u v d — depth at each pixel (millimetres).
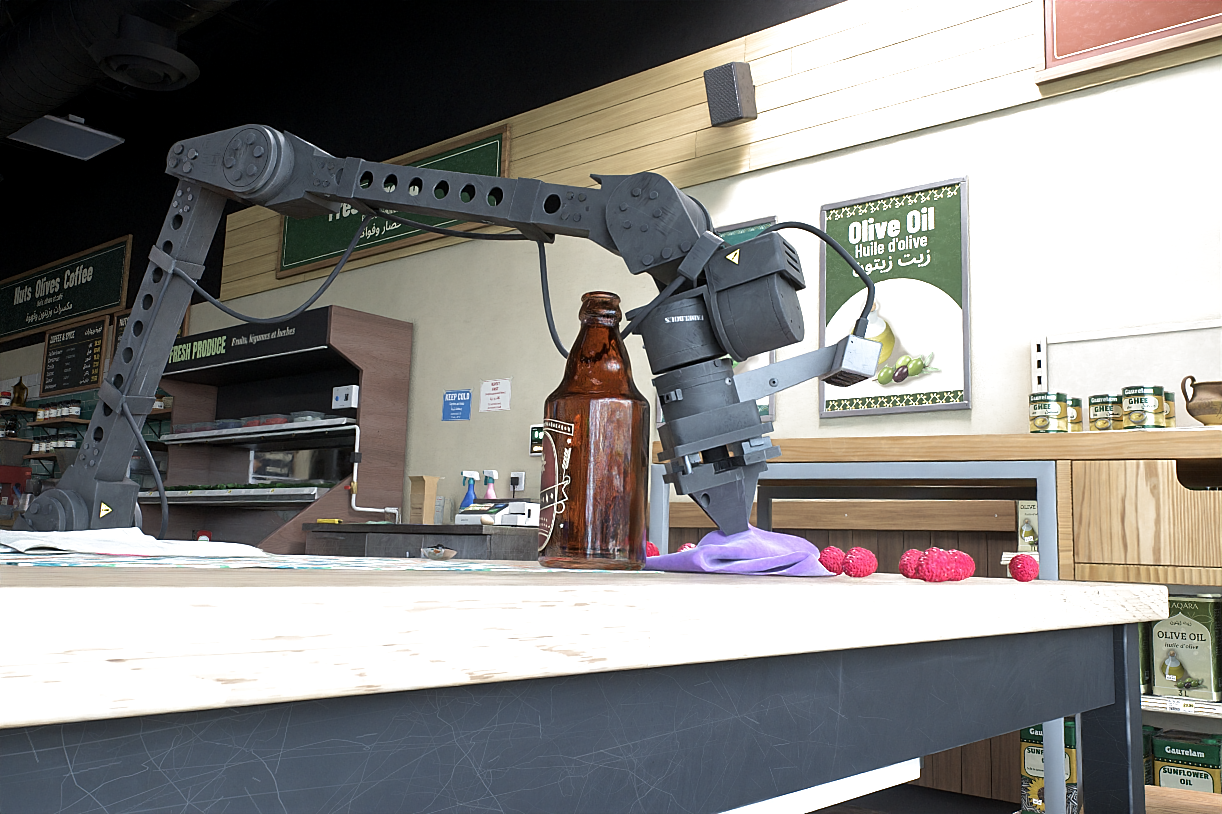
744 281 725
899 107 3796
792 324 726
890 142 3817
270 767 303
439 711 351
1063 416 3005
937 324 3603
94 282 8087
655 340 752
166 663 252
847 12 3989
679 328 743
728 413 725
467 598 324
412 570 515
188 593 258
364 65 6097
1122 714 895
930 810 3409
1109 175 3304
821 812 3461
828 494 1981
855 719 561
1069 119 3408
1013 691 729
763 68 4212
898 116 3794
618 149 4673
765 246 722
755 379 756
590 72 4874
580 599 362
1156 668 2699
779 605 457
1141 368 3113
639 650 384
